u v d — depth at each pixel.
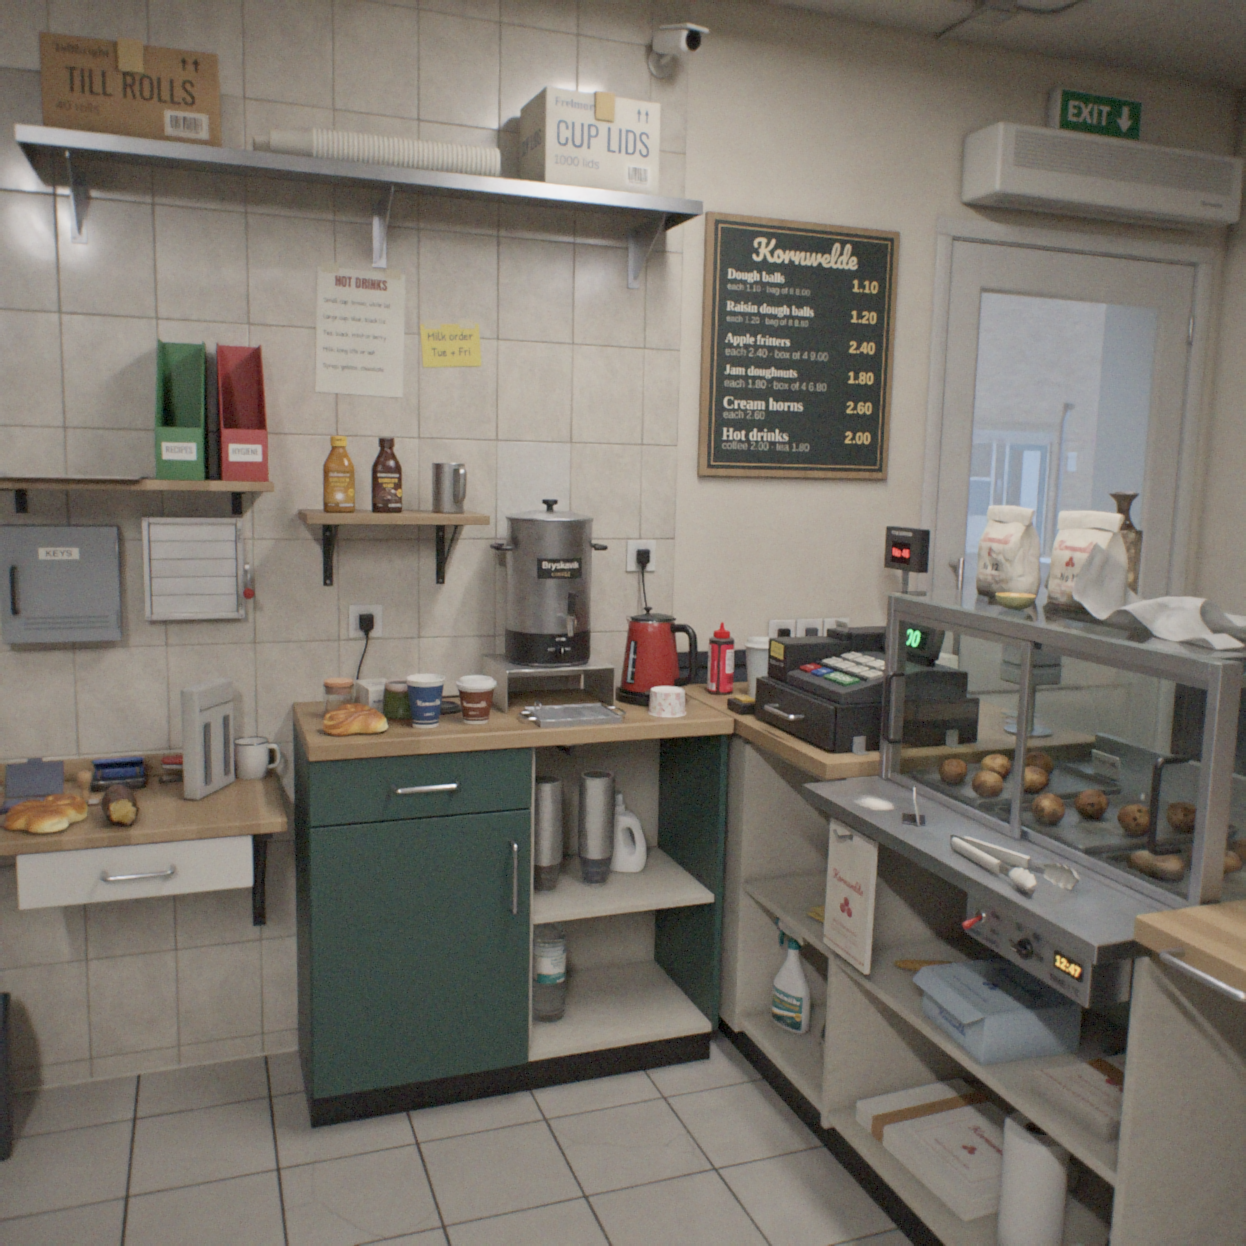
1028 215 3.419
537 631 2.811
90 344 2.593
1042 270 3.465
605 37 2.908
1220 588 3.752
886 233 3.239
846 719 2.460
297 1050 2.970
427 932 2.597
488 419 2.933
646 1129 2.655
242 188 2.660
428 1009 2.623
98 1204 2.344
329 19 2.677
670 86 2.984
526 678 3.061
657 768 3.211
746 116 3.068
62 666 2.661
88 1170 2.454
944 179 3.304
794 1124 2.689
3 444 2.558
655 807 3.225
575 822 3.145
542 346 2.957
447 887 2.600
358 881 2.525
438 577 2.936
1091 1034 2.123
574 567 2.813
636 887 2.920
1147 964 1.633
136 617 2.703
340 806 2.489
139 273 2.608
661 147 2.997
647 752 3.193
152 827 2.367
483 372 2.912
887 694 2.332
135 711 2.729
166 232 2.616
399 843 2.547
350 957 2.542
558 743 2.635
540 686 3.078
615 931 3.232
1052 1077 1.903
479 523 2.707
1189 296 3.675
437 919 2.601
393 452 2.681
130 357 2.625
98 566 2.582
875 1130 2.397
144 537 2.639
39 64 2.486
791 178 3.137
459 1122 2.665
